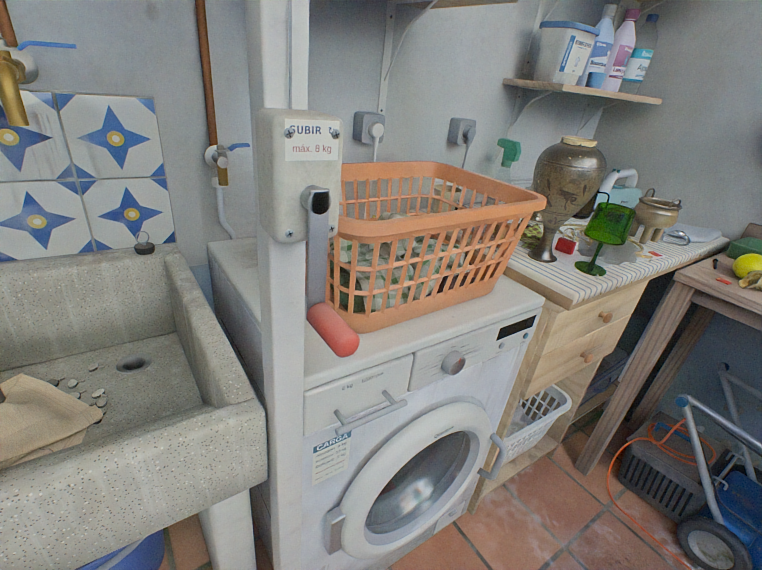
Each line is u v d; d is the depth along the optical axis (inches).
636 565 48.02
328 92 37.78
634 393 50.37
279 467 21.70
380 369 25.64
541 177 34.59
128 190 31.89
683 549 49.64
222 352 23.51
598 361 51.20
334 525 29.87
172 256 33.69
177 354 35.11
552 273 36.47
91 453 16.87
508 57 48.18
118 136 29.90
